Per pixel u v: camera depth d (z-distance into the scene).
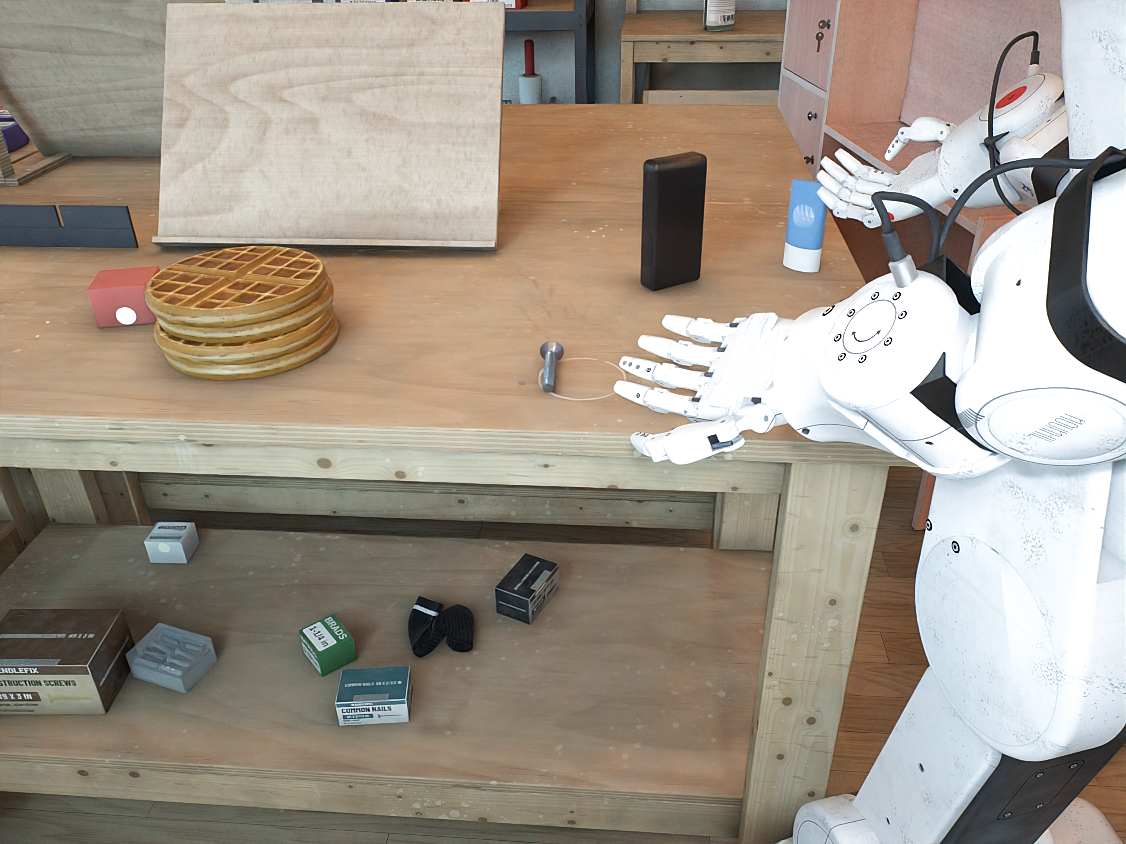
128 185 1.476
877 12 2.276
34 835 1.447
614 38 3.376
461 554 1.580
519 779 1.189
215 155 1.215
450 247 1.179
